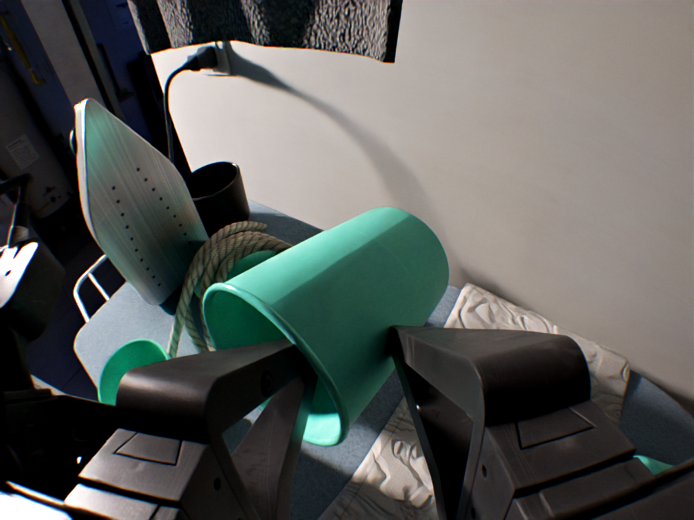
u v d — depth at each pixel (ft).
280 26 0.413
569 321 1.258
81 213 6.736
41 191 5.320
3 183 0.352
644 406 0.799
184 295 0.981
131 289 1.275
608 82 0.603
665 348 0.974
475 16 0.696
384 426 0.895
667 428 0.728
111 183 0.747
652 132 0.603
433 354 0.207
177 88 1.675
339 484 0.786
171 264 1.074
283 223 1.485
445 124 1.022
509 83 0.789
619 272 0.948
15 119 4.193
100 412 0.371
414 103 1.029
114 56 6.375
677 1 0.378
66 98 3.124
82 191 0.733
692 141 0.537
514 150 0.936
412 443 0.848
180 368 0.170
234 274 1.023
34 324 0.328
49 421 0.327
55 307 4.748
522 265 1.236
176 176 0.947
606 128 0.690
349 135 1.294
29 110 4.563
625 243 0.867
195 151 2.083
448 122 1.010
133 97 7.553
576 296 1.151
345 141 1.329
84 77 3.148
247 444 0.244
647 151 0.644
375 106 1.124
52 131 5.256
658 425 0.744
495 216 1.163
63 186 5.854
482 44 0.749
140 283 0.974
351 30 0.364
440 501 0.201
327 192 1.631
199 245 1.166
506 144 0.939
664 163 0.627
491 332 0.213
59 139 4.705
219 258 1.020
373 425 0.900
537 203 1.012
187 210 1.048
